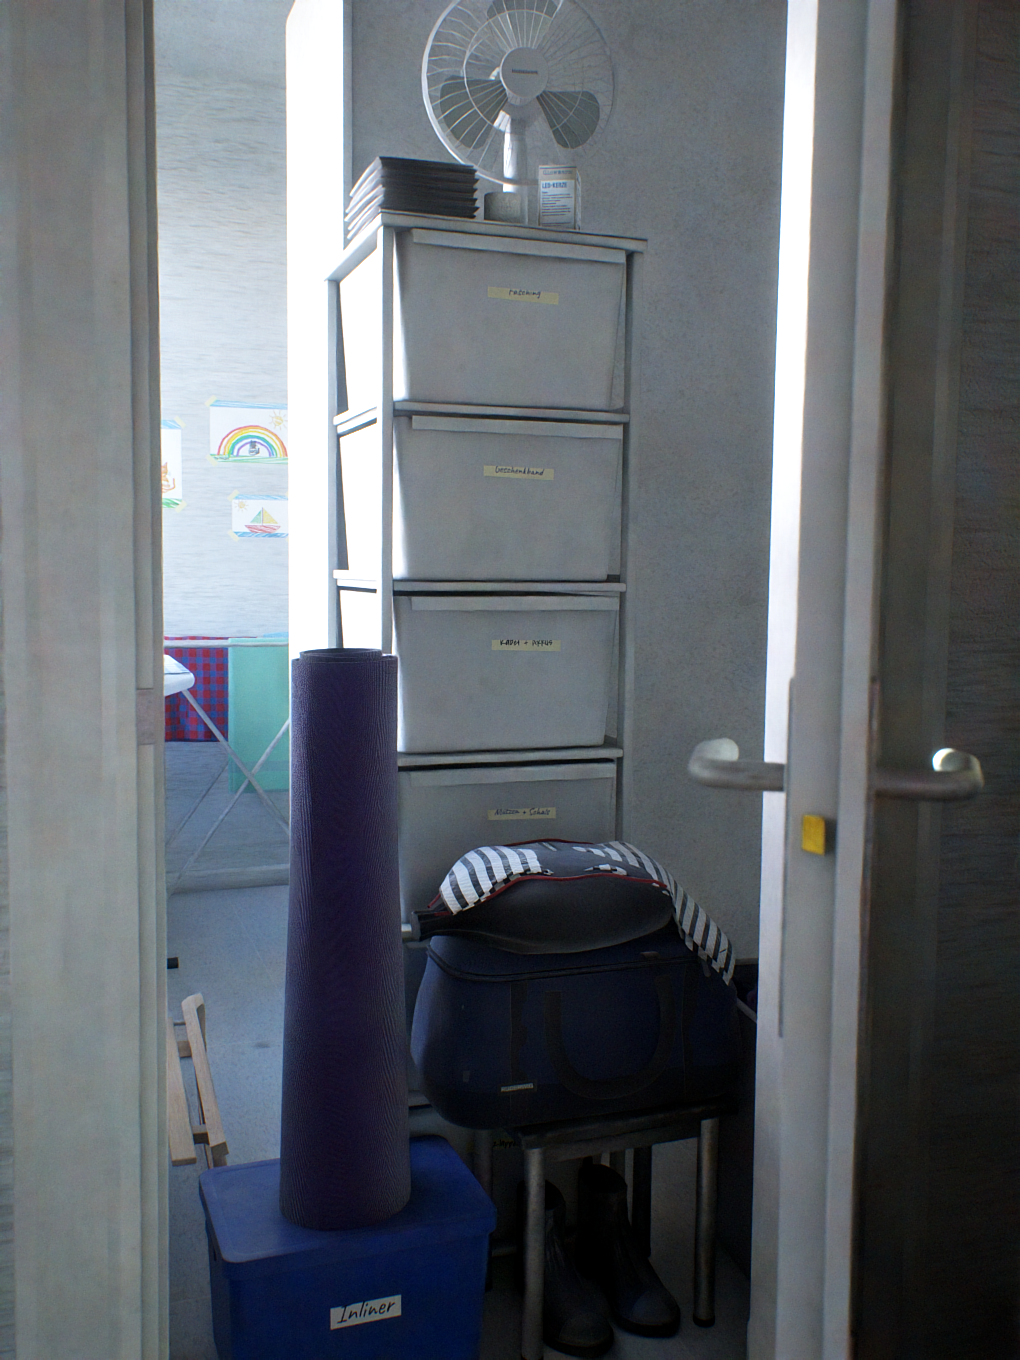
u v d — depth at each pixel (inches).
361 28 93.66
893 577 56.36
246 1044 123.89
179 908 171.81
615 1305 80.12
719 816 109.19
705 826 108.81
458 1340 73.02
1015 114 56.96
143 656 46.41
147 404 45.73
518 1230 82.38
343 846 69.59
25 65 42.98
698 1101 77.63
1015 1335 62.85
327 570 93.95
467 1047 72.65
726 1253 87.47
